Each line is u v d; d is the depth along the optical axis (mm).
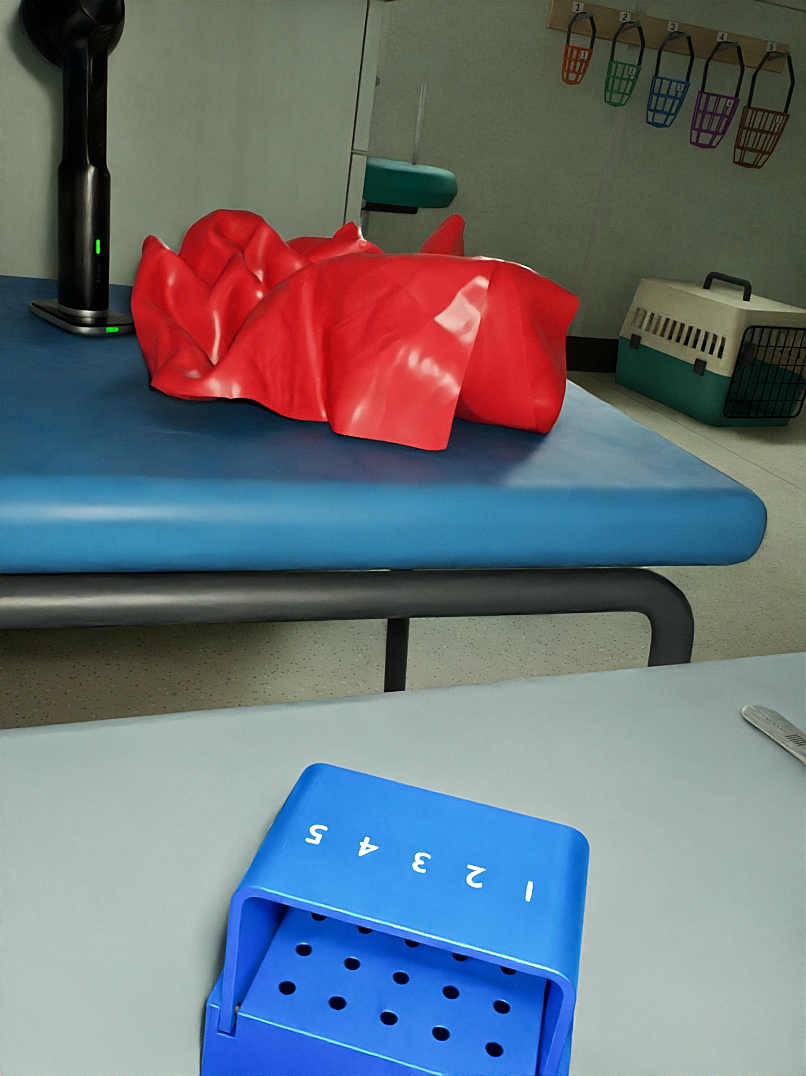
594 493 448
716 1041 175
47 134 1008
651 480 471
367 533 410
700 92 2605
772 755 263
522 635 1307
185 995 169
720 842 226
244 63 1044
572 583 457
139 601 392
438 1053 145
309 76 1071
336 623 1267
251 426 464
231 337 507
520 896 143
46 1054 155
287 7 1037
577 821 226
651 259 2819
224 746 234
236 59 1040
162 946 177
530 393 487
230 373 441
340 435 470
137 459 403
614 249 2767
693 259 2865
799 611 1502
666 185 2743
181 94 1035
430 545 422
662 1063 169
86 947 175
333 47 1067
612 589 463
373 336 447
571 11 2447
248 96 1058
